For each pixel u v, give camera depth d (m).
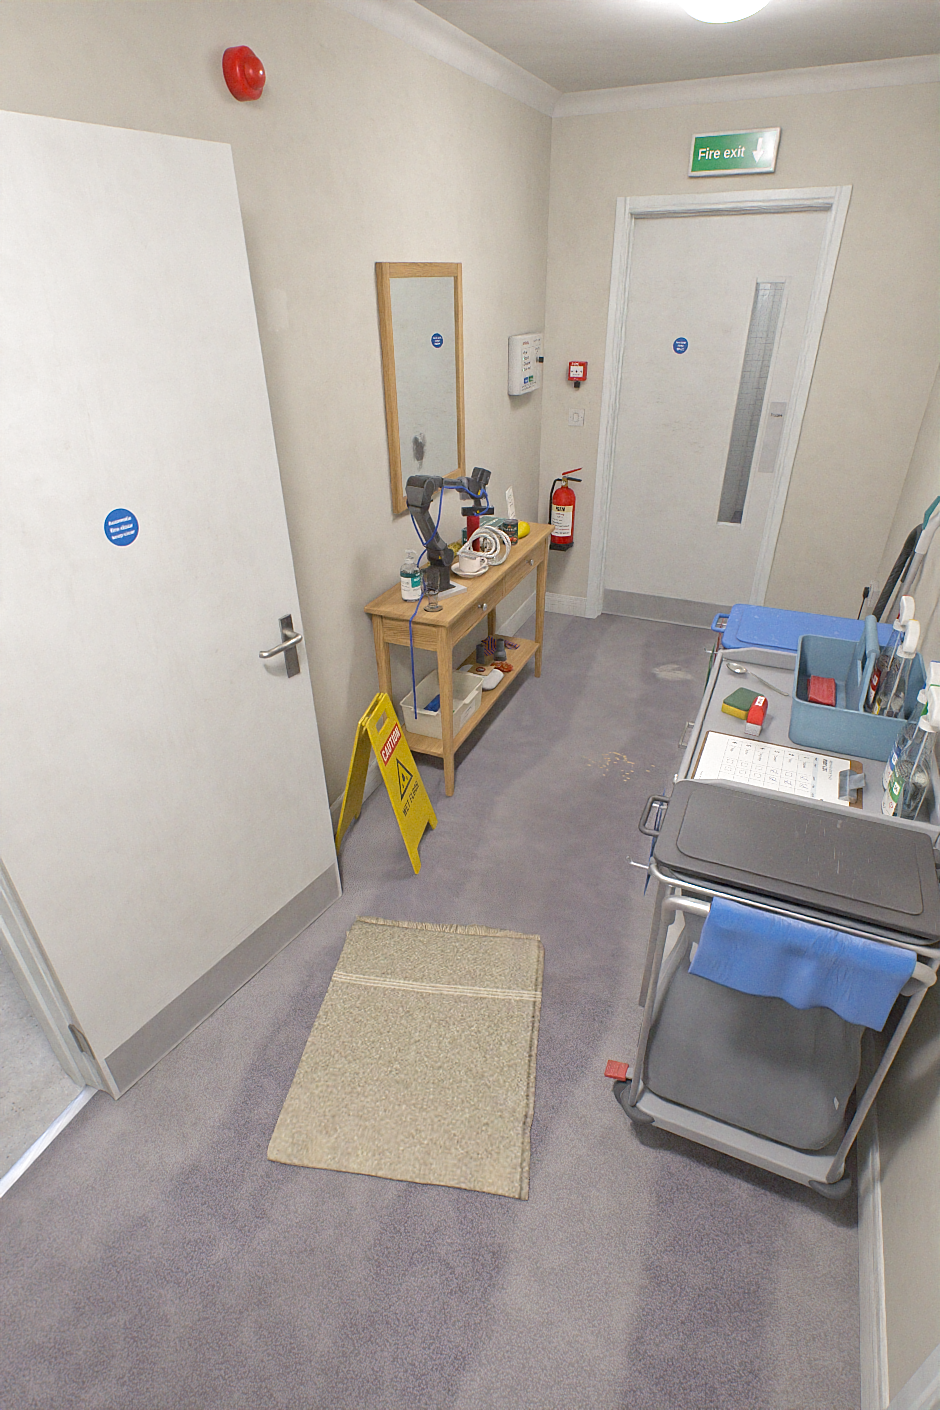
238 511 1.672
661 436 3.866
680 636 4.212
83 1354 1.437
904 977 1.074
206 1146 1.778
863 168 2.982
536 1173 1.714
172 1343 1.450
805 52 2.655
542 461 4.114
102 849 1.622
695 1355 1.423
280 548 1.810
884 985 1.095
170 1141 1.789
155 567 1.534
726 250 3.360
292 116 1.842
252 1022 2.071
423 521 2.492
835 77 2.870
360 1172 1.713
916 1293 1.256
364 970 2.211
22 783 1.425
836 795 1.467
